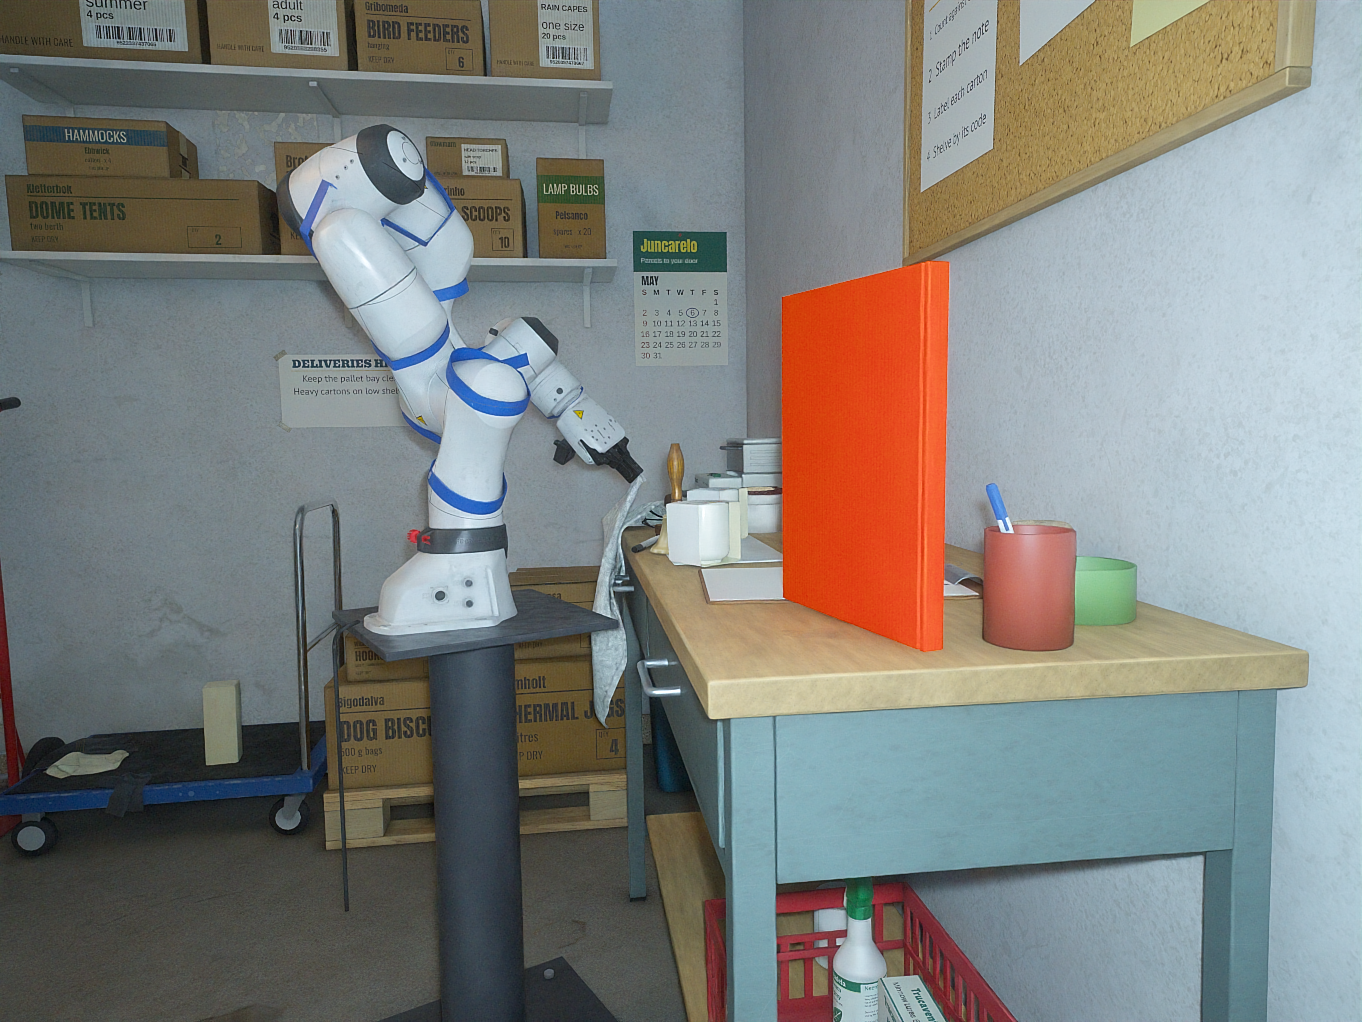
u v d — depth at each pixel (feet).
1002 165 3.992
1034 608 2.446
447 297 4.764
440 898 4.687
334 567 9.056
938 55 4.612
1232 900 2.547
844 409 2.758
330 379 9.276
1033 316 3.869
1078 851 2.468
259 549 9.339
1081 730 2.437
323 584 9.453
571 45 8.431
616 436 5.540
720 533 4.000
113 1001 5.710
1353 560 2.353
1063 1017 3.817
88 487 9.075
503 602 4.555
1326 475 2.426
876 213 5.717
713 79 9.514
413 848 7.645
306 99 8.635
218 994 5.744
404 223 4.499
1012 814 2.433
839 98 6.394
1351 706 2.374
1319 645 2.465
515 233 8.498
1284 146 2.539
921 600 2.462
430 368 4.483
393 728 7.700
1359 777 2.360
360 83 8.250
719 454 9.879
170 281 9.004
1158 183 3.058
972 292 4.428
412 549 9.540
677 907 5.442
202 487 9.213
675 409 9.772
